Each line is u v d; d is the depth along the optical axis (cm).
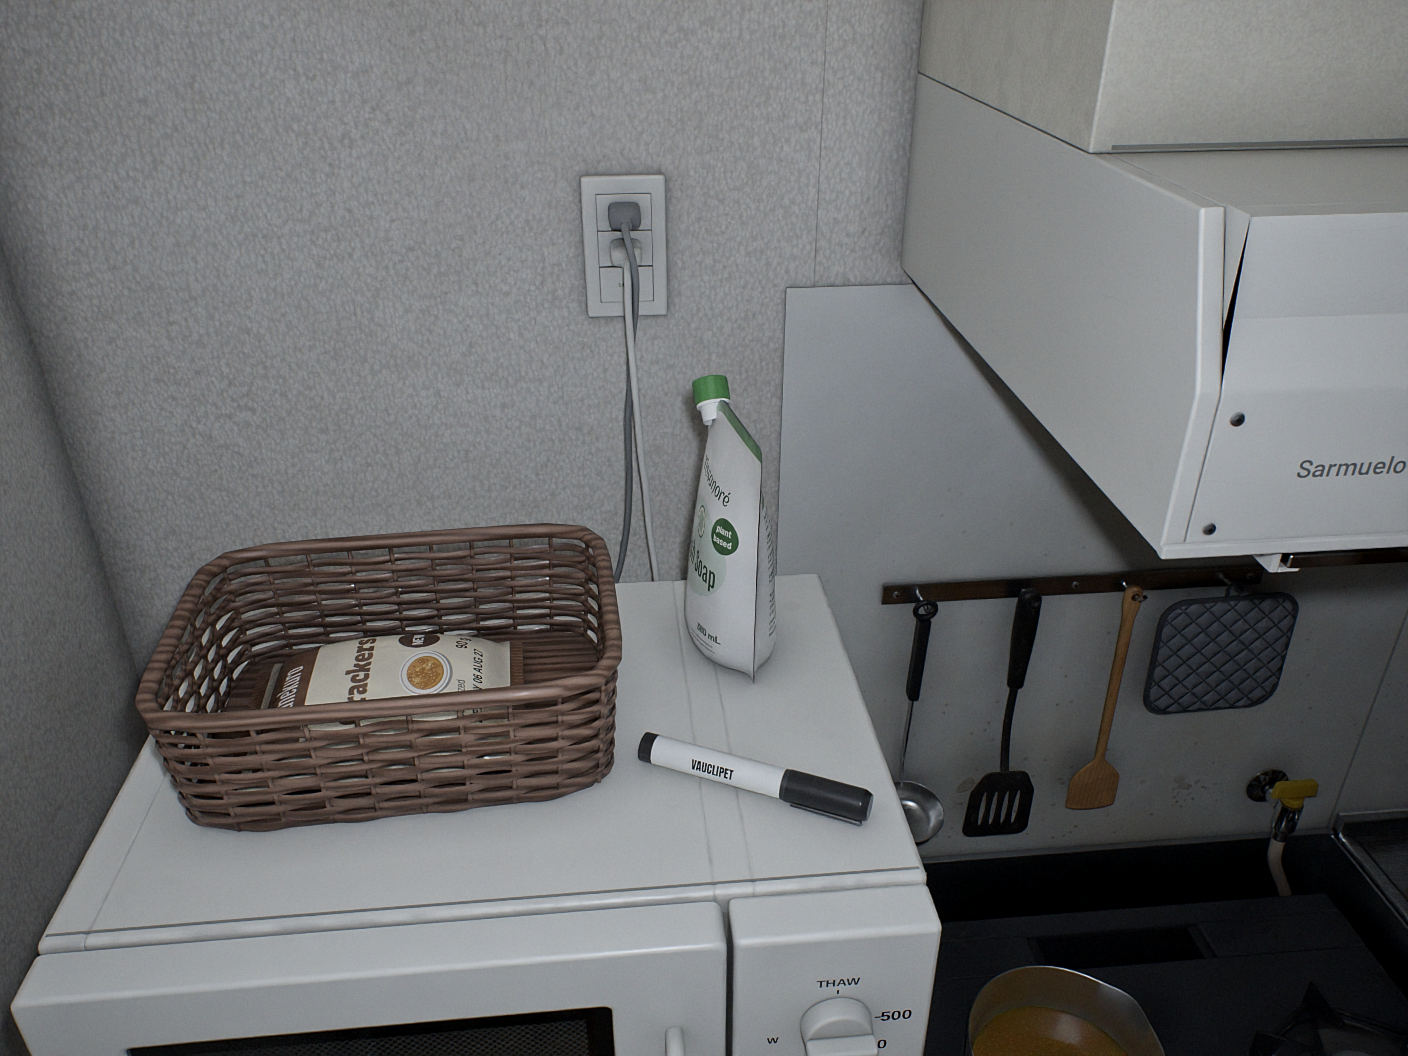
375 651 66.1
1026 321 67.8
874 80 88.5
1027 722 123.2
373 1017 52.8
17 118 83.9
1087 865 134.1
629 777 62.6
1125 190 54.3
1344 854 133.2
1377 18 56.2
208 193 87.8
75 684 96.5
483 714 56.9
